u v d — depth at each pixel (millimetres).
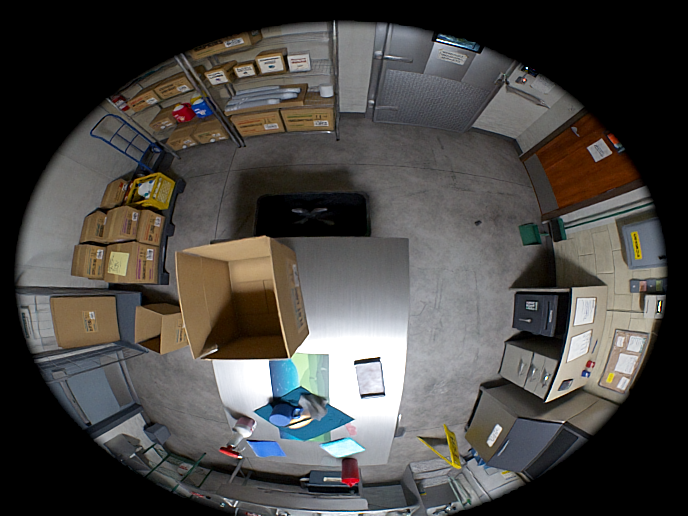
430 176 1789
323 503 864
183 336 1607
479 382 1664
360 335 818
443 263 1737
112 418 1069
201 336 558
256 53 716
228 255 694
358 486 1208
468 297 1718
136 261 1336
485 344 1690
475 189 1782
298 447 778
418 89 1208
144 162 1818
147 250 1458
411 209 1767
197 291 592
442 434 1623
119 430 1011
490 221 1761
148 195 1402
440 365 1682
